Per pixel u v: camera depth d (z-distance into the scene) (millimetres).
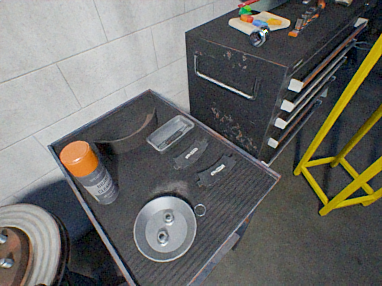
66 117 801
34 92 679
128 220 522
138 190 577
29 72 641
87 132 751
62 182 951
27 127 721
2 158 718
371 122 1122
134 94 976
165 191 570
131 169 627
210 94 953
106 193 522
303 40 720
